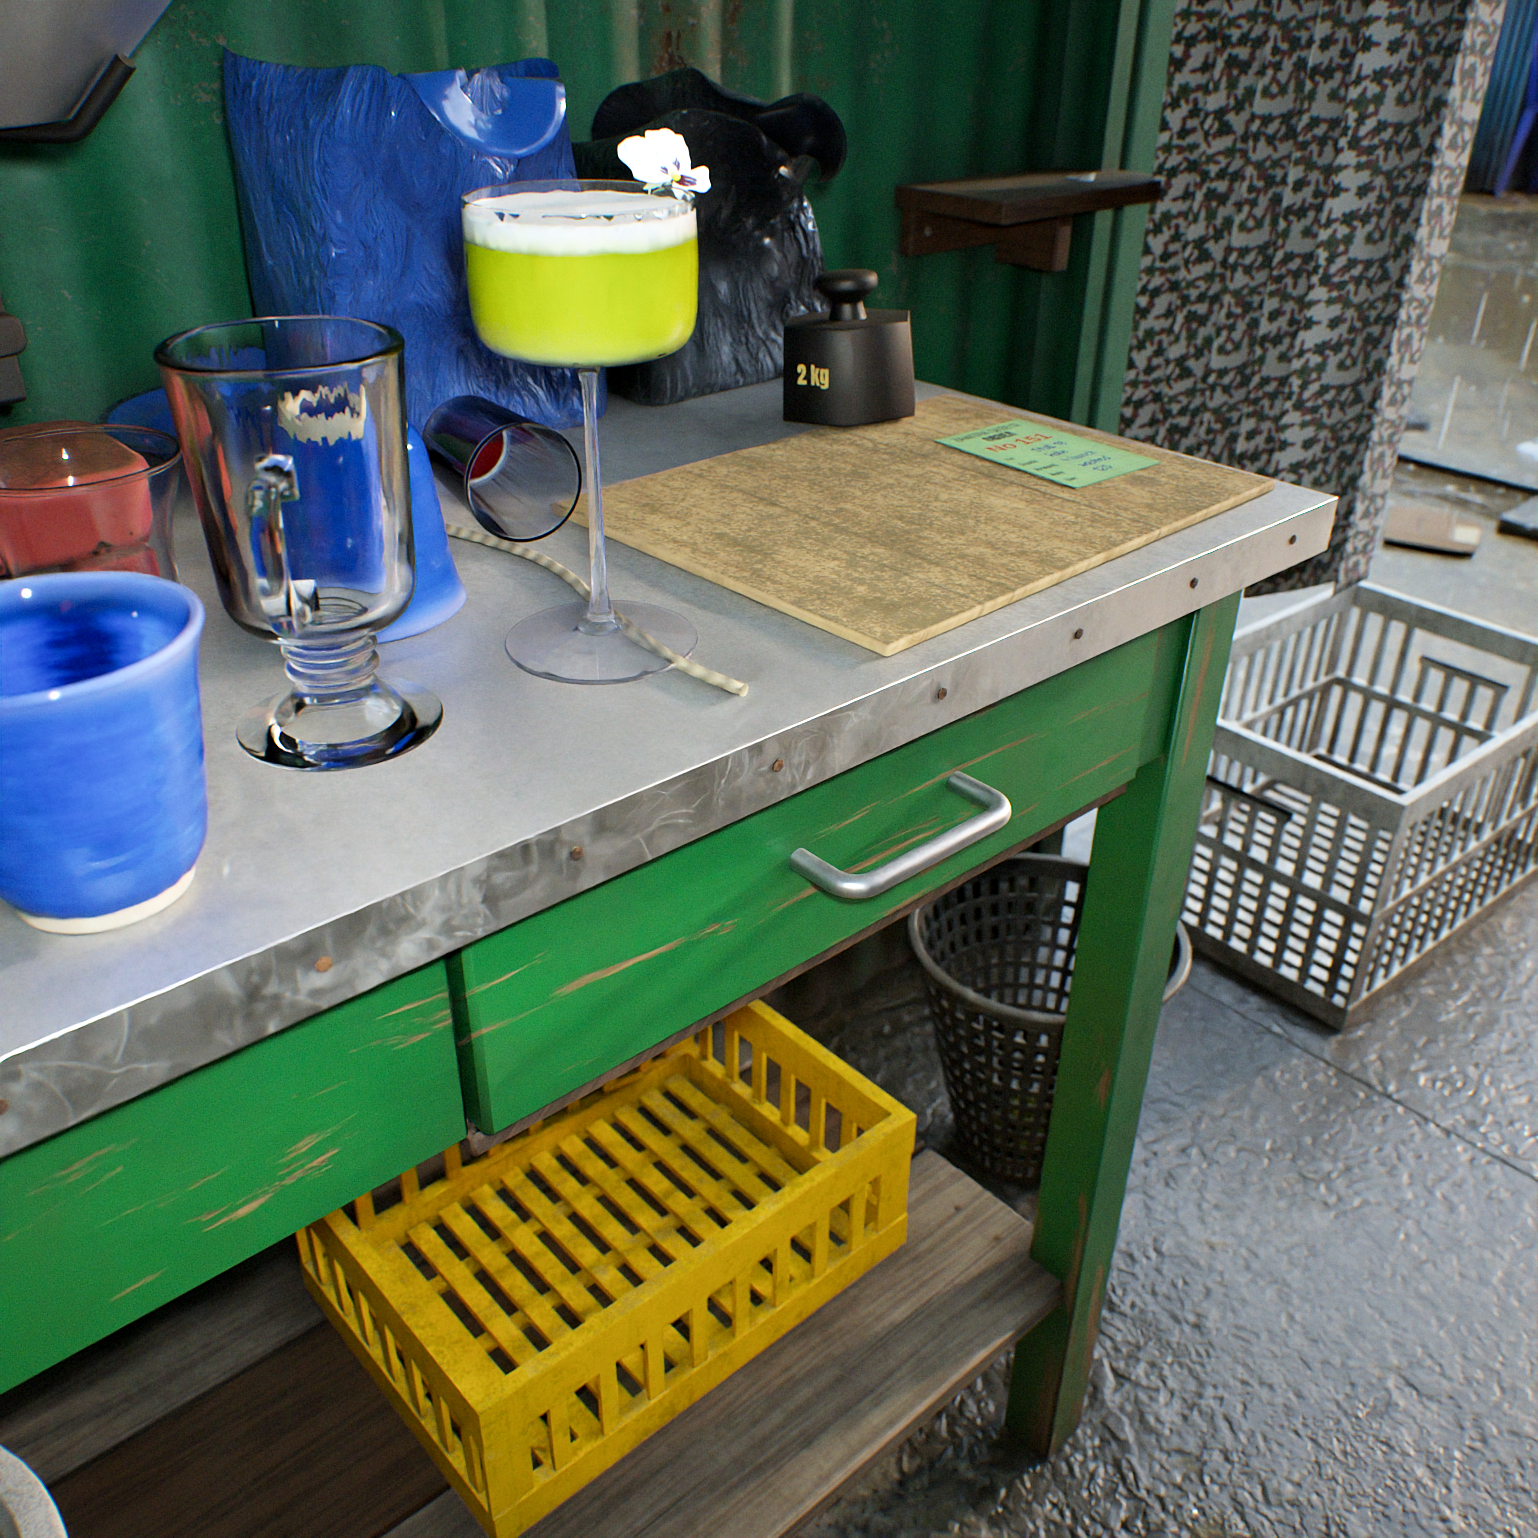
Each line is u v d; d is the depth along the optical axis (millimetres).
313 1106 478
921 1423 950
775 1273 958
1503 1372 1202
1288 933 1603
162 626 410
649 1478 896
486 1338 978
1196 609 685
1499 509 3237
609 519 682
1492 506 3254
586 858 468
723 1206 1076
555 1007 530
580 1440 886
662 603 610
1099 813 855
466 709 522
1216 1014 1607
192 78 801
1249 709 2304
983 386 1379
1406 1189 1380
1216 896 1810
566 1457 869
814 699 532
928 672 557
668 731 509
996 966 1430
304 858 435
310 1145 484
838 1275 1013
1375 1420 1161
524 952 508
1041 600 618
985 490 727
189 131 809
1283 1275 1288
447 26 894
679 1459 908
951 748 642
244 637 574
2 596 406
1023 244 1280
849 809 608
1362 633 1974
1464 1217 1350
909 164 1195
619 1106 1167
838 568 631
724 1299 1002
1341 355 1193
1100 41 1240
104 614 416
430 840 444
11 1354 435
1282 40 1121
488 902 446
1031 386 1420
